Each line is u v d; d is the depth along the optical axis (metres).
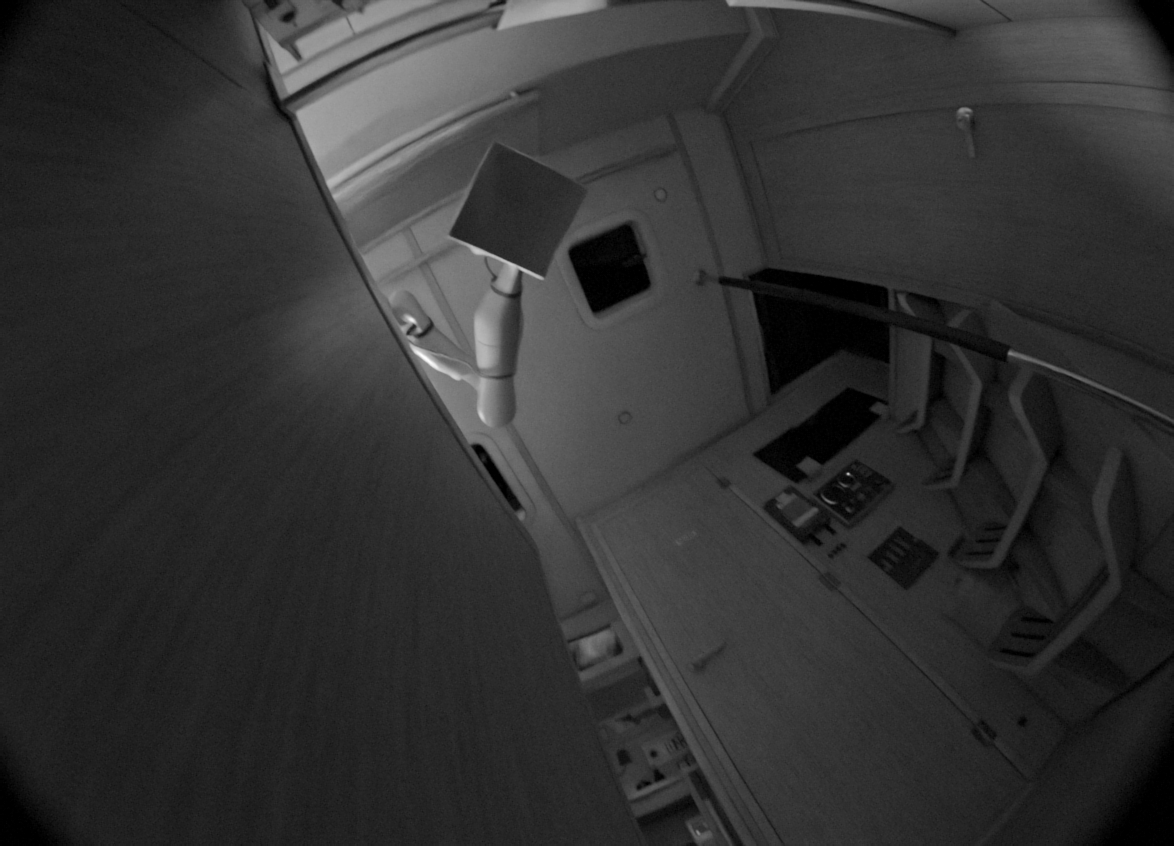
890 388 1.458
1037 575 0.474
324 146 0.758
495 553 0.337
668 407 1.830
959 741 0.460
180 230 0.092
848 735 0.664
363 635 0.113
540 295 1.470
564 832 0.125
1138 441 0.216
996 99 0.402
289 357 0.154
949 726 0.512
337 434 0.172
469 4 0.664
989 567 0.642
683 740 1.698
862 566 1.074
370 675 0.102
